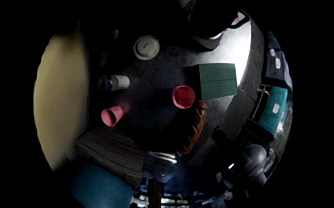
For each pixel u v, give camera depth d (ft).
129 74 1.043
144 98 1.128
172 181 6.336
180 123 1.221
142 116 1.202
